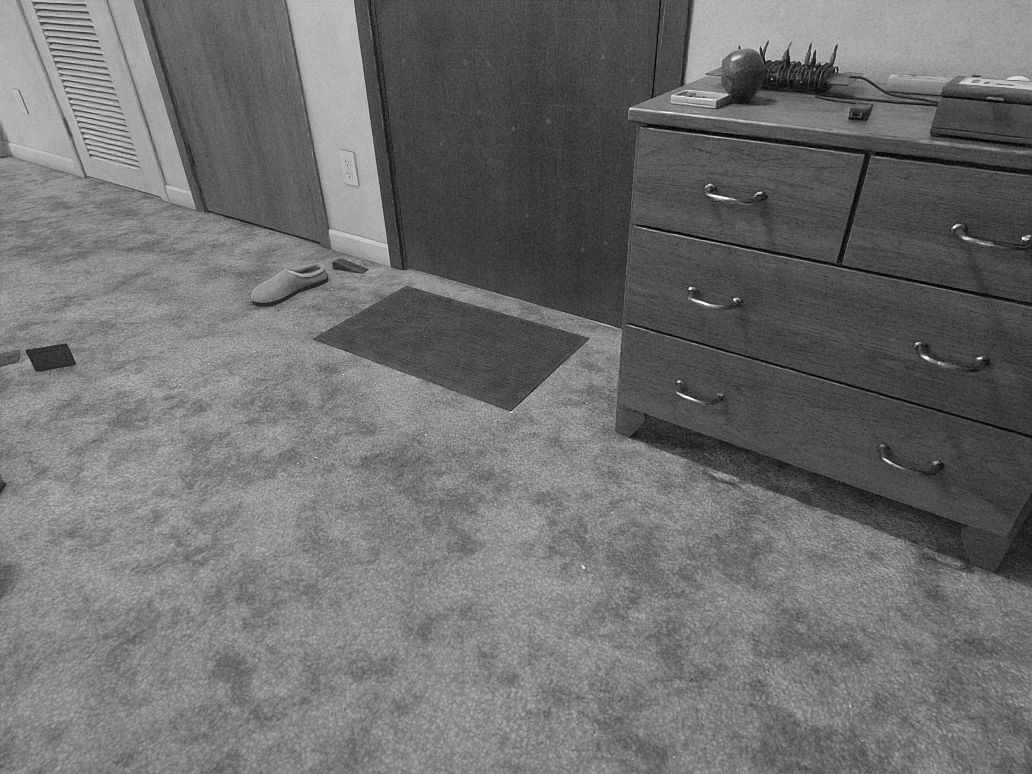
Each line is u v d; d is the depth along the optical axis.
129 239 2.643
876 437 1.174
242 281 2.289
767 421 1.284
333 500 1.375
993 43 1.180
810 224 1.066
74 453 1.519
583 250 1.883
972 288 0.980
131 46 2.635
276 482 1.425
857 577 1.185
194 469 1.464
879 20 1.256
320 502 1.371
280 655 1.076
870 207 1.005
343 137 2.209
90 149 3.256
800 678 1.025
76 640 1.106
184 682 1.040
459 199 2.052
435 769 0.923
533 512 1.336
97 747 0.957
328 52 2.069
